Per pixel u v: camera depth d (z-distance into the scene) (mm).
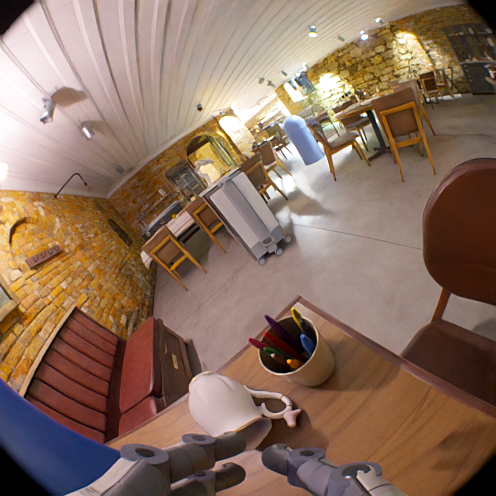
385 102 1040
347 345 194
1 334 308
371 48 2854
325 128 6461
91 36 469
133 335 1263
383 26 1932
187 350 1477
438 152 1299
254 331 1261
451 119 1472
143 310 2414
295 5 1229
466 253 177
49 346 596
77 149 1808
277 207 2796
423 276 764
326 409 145
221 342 1347
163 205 5572
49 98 678
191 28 1160
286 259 1703
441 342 253
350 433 107
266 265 1820
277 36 2185
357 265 1155
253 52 2561
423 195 1133
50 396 345
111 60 929
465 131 1107
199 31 1280
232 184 1437
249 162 2386
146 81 1724
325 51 3909
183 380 985
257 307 1442
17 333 442
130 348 1109
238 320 1445
